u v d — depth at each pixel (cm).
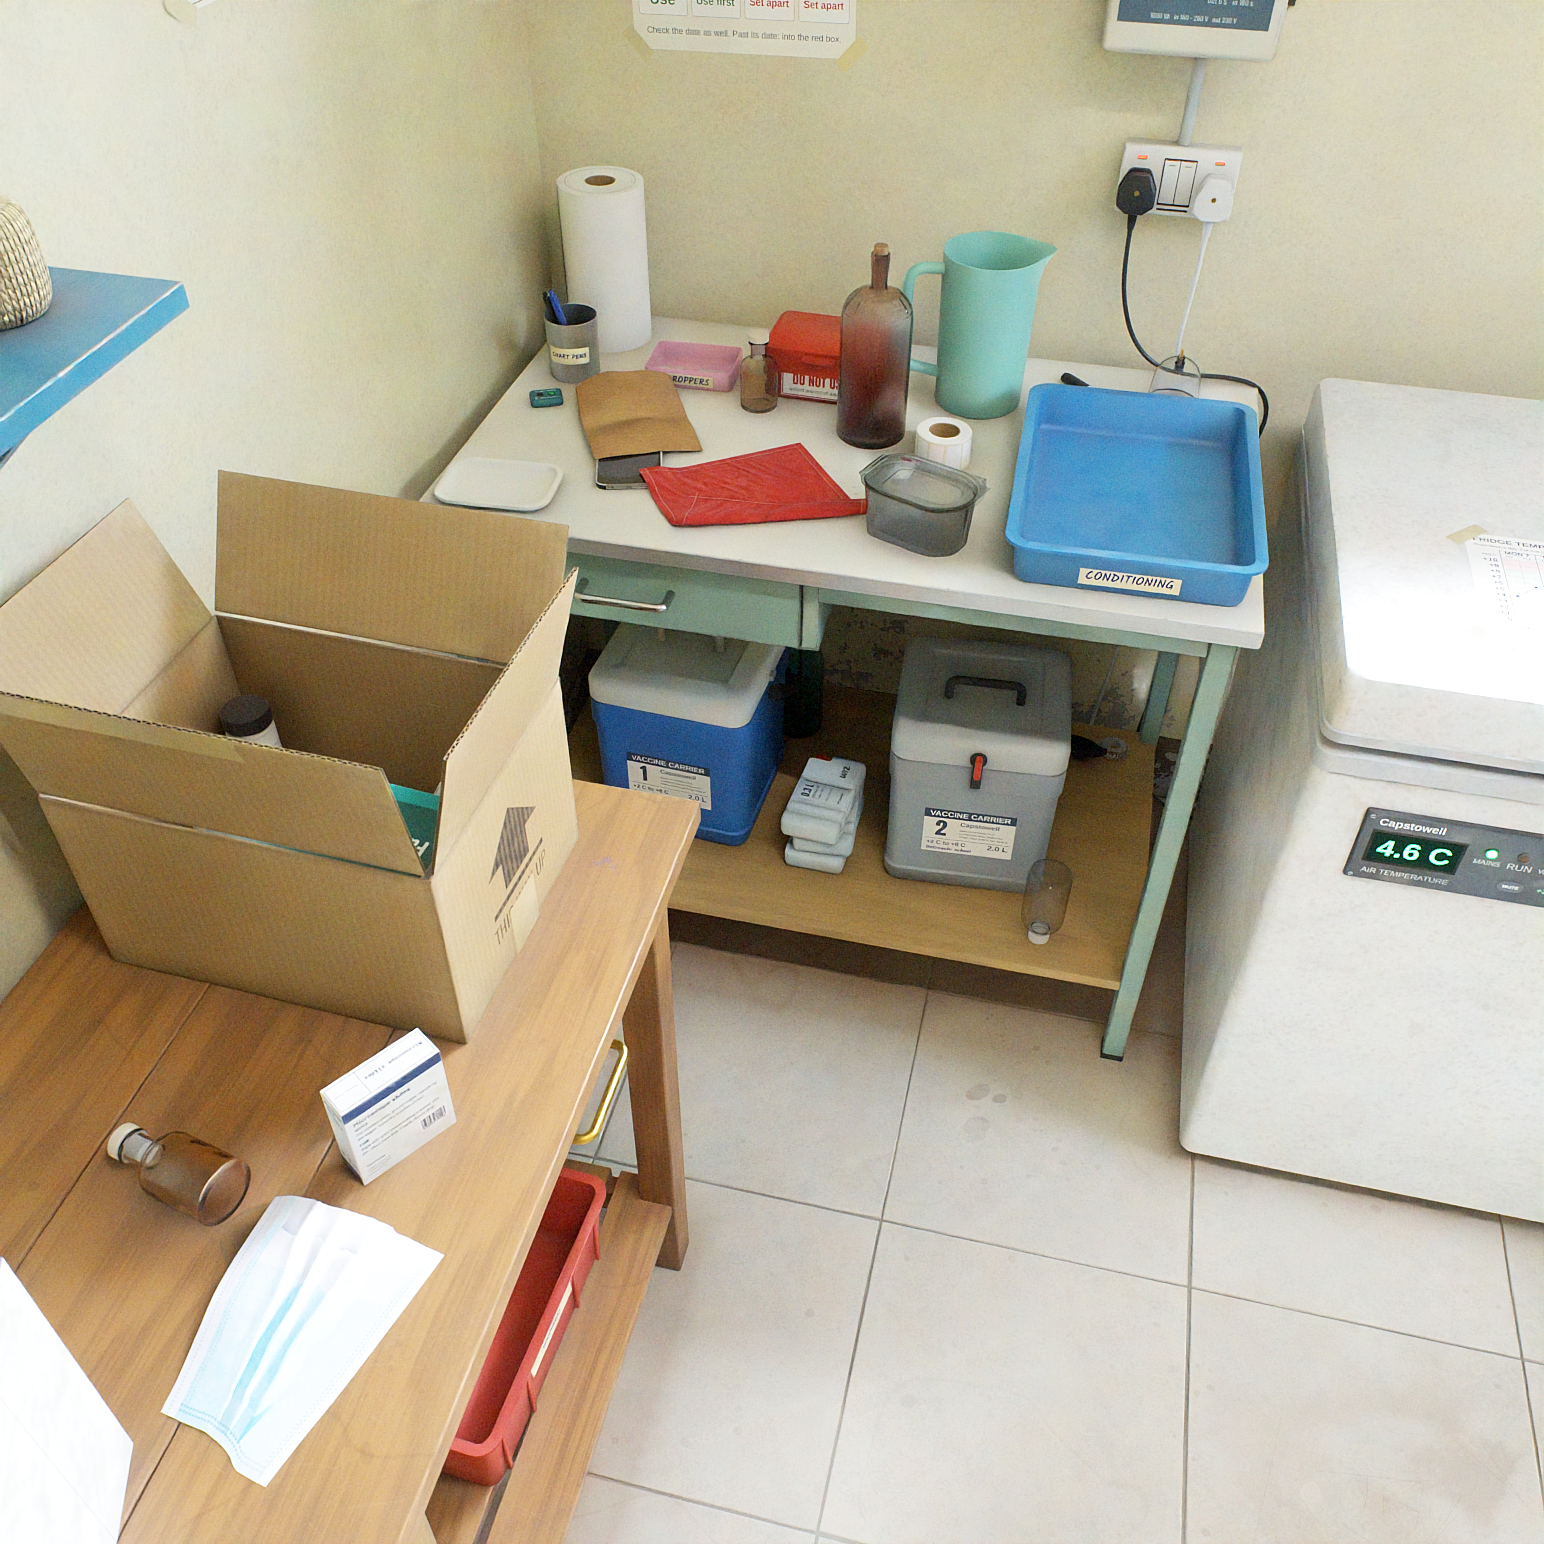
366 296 160.9
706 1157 197.1
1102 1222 190.0
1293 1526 161.8
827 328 191.0
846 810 210.4
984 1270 184.8
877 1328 178.9
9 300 92.6
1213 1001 185.5
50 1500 78.6
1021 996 218.3
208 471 136.8
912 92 184.7
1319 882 156.7
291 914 109.5
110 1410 93.3
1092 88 179.3
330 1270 100.1
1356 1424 170.3
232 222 134.1
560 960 121.8
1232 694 215.1
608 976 120.6
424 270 173.6
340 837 100.6
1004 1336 178.2
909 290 180.3
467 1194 105.2
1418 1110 177.4
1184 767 170.9
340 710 129.8
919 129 187.5
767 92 188.9
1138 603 157.8
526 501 172.6
